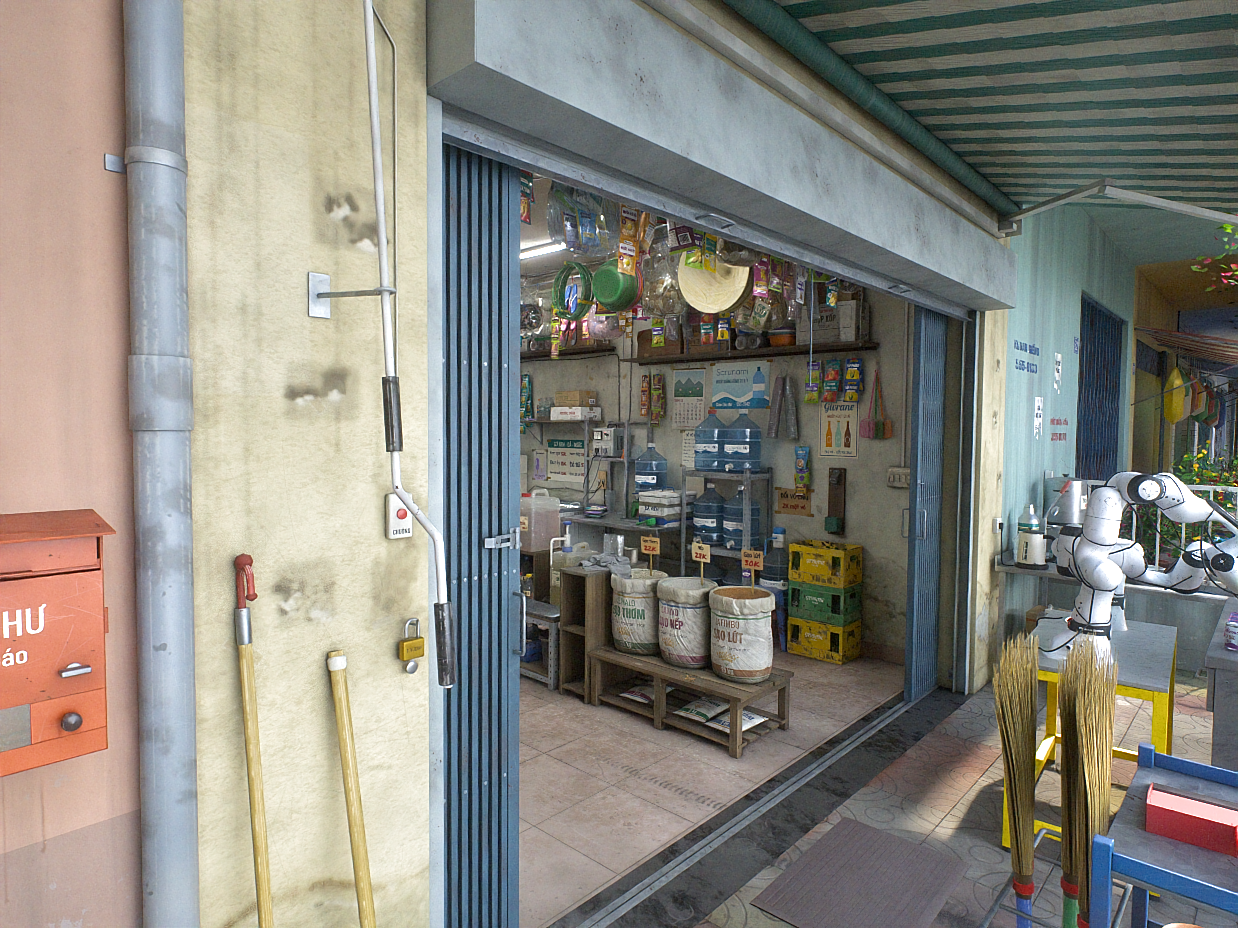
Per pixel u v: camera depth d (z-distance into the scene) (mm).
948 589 4382
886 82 2740
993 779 3254
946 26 2201
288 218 1288
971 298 3800
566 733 3705
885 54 2487
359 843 1317
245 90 1228
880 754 3494
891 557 4868
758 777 3255
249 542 1259
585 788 3142
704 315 5145
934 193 3502
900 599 4834
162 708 1094
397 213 1443
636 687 4050
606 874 2539
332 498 1366
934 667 4396
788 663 4841
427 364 1506
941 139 3295
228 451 1229
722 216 2391
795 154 2253
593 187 1920
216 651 1226
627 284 4099
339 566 1381
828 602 4866
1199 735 3746
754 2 2150
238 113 1221
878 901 2396
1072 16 2008
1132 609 4965
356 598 1409
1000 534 4585
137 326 1067
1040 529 4955
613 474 6578
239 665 1229
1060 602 5256
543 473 7221
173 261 1081
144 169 1056
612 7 1639
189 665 1123
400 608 1480
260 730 1284
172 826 1107
